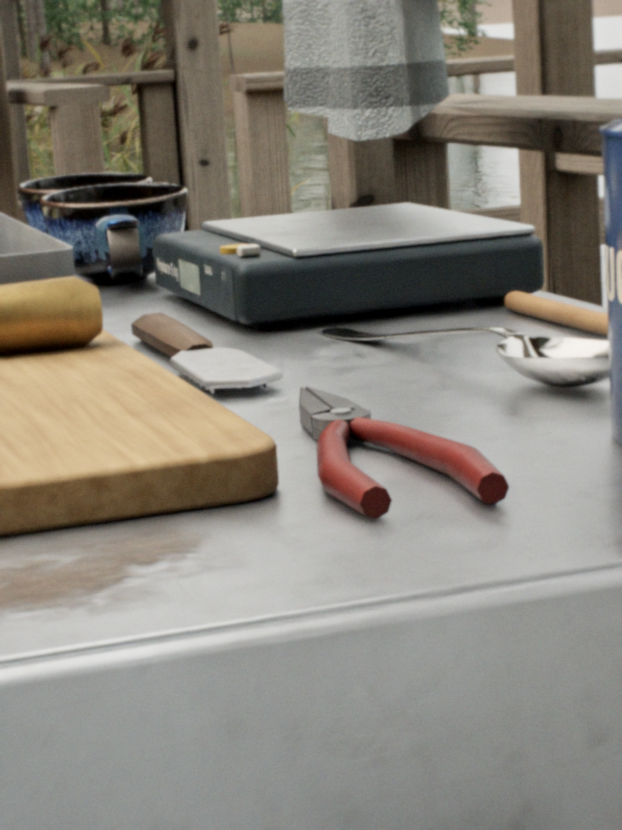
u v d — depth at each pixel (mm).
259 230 1167
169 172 4852
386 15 1204
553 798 564
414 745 546
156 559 603
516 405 811
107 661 515
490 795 557
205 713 524
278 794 536
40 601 565
